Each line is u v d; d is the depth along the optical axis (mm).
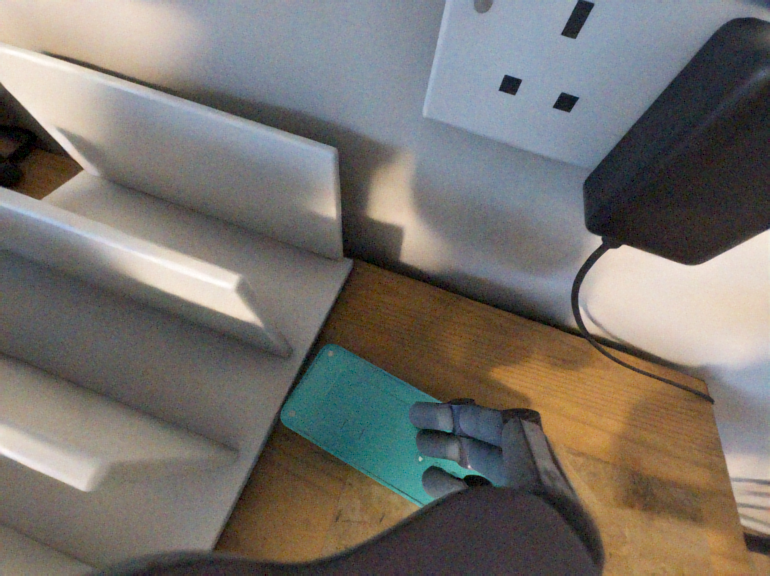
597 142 112
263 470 189
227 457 163
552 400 239
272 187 205
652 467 222
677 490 215
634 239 104
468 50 101
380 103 167
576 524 52
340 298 261
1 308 205
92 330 206
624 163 97
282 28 150
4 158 284
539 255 226
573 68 96
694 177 81
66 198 260
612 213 99
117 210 261
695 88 77
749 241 163
